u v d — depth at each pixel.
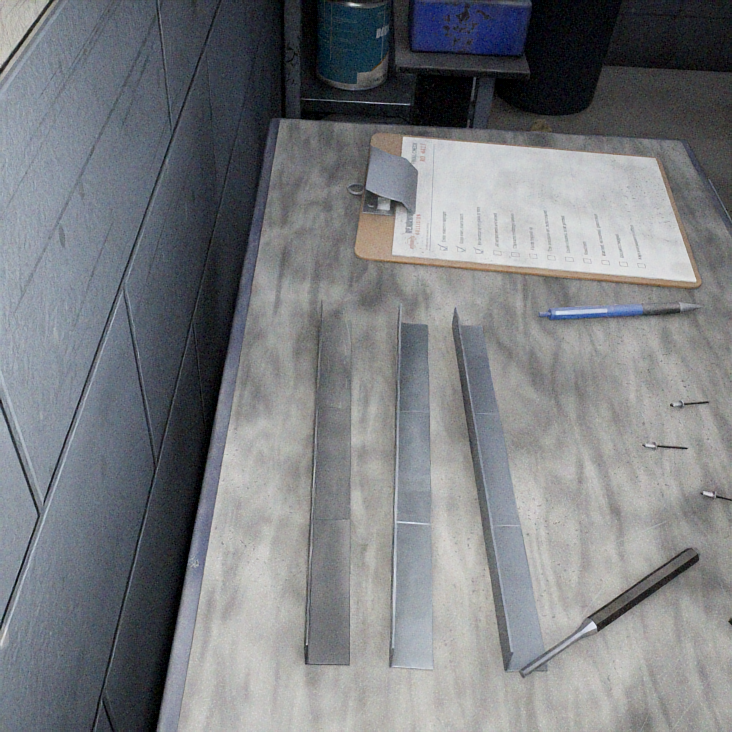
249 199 1.364
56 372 0.470
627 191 0.863
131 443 0.650
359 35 1.851
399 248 0.771
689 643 0.505
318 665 0.483
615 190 0.863
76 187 0.491
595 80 3.005
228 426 0.611
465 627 0.505
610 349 0.692
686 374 0.675
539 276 0.759
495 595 0.513
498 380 0.659
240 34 1.169
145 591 0.722
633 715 0.471
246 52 1.244
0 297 0.389
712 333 0.713
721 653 0.501
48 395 0.459
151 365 0.707
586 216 0.825
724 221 0.845
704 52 3.315
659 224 0.822
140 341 0.664
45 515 0.463
